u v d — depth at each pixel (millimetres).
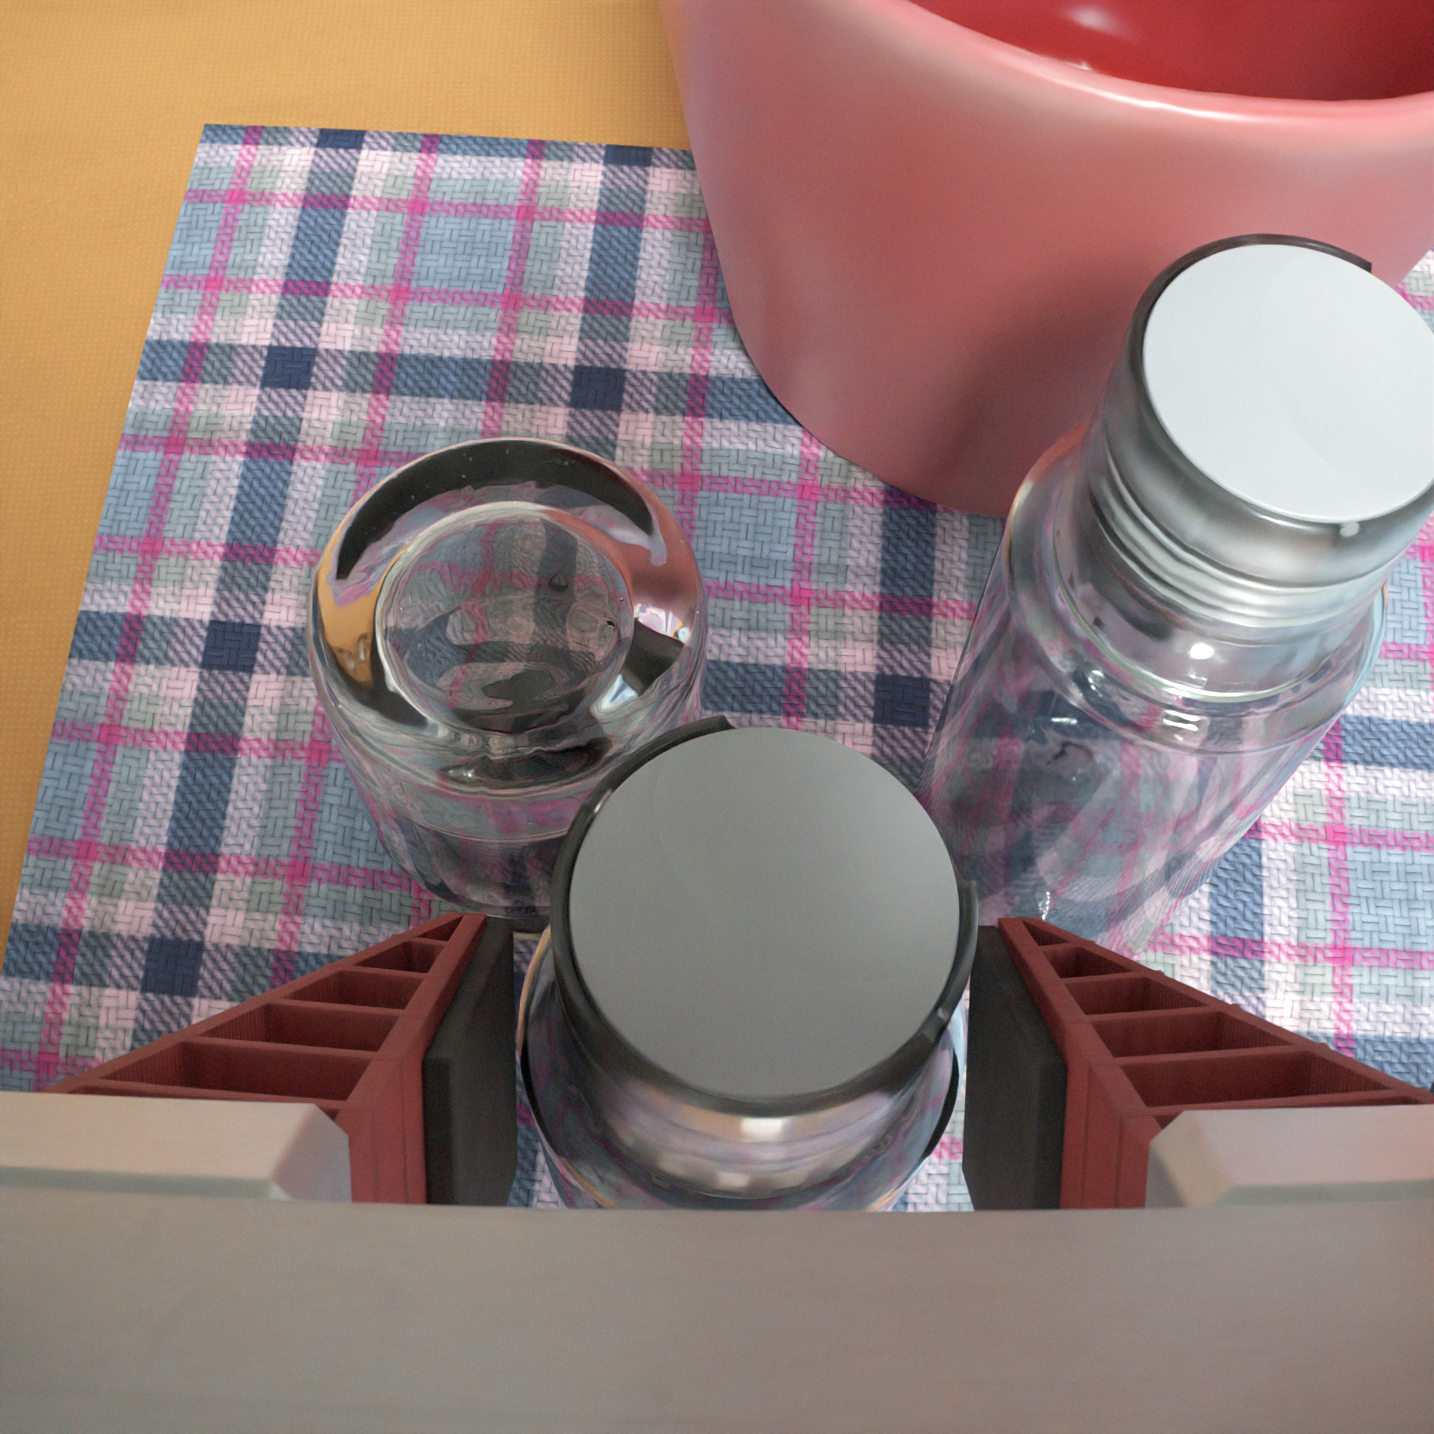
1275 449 132
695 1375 56
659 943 117
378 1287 61
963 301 187
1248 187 156
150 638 233
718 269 257
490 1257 64
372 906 221
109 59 272
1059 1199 114
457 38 275
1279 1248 64
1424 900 225
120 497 241
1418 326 137
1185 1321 59
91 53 273
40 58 273
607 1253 64
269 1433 52
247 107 269
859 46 157
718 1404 54
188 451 244
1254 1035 113
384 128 268
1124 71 261
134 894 220
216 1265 63
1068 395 200
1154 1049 116
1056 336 188
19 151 265
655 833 120
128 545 238
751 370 251
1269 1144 81
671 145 268
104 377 250
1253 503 131
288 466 243
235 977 217
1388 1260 63
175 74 271
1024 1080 117
